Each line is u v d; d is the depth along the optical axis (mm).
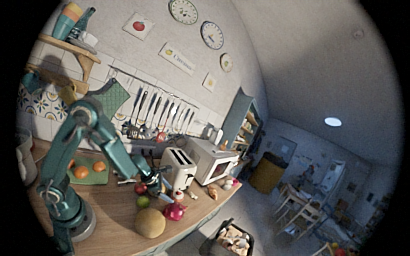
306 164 2392
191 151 735
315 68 682
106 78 271
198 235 660
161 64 466
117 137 138
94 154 291
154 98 524
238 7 521
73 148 54
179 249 430
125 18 176
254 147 3400
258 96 1852
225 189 651
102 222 96
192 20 408
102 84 266
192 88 708
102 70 237
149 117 547
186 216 321
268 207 1495
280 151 5292
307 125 2277
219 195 570
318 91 957
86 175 171
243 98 1093
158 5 231
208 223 875
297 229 733
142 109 493
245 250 348
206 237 658
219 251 356
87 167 202
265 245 578
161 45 402
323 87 809
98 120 91
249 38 911
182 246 473
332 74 522
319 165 2007
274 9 372
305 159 2470
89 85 211
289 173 2761
